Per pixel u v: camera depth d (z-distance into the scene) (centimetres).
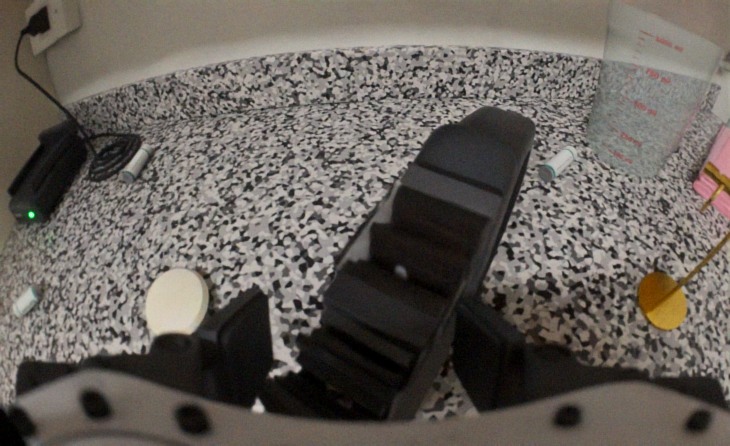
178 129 27.1
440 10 28.5
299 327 13.3
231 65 26.4
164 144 24.9
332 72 29.3
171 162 22.7
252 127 27.6
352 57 28.6
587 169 24.6
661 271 15.9
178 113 28.0
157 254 15.0
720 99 39.8
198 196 19.7
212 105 28.6
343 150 25.2
